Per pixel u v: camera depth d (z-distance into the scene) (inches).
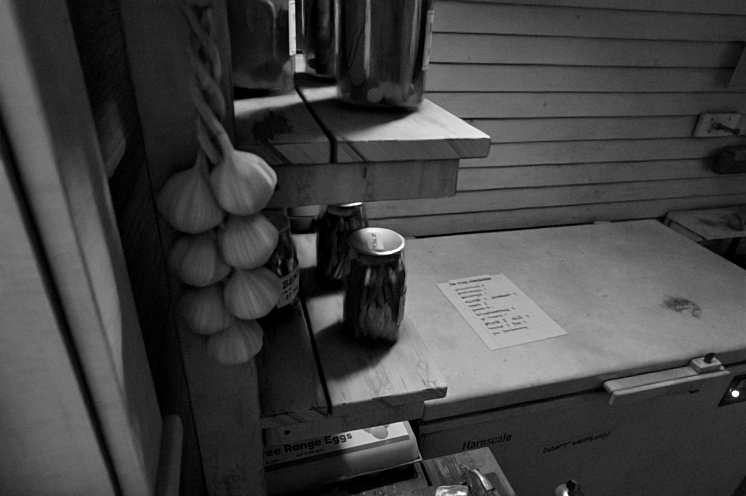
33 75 7.44
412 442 30.81
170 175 13.50
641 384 38.67
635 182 65.94
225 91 12.81
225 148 12.21
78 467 11.11
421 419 35.35
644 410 43.12
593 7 51.93
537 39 52.25
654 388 38.47
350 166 15.20
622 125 60.59
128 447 11.52
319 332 23.79
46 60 7.93
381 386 20.79
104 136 13.82
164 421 15.19
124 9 11.35
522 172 60.04
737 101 63.59
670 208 69.85
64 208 8.48
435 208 59.15
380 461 30.25
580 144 60.38
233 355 14.60
